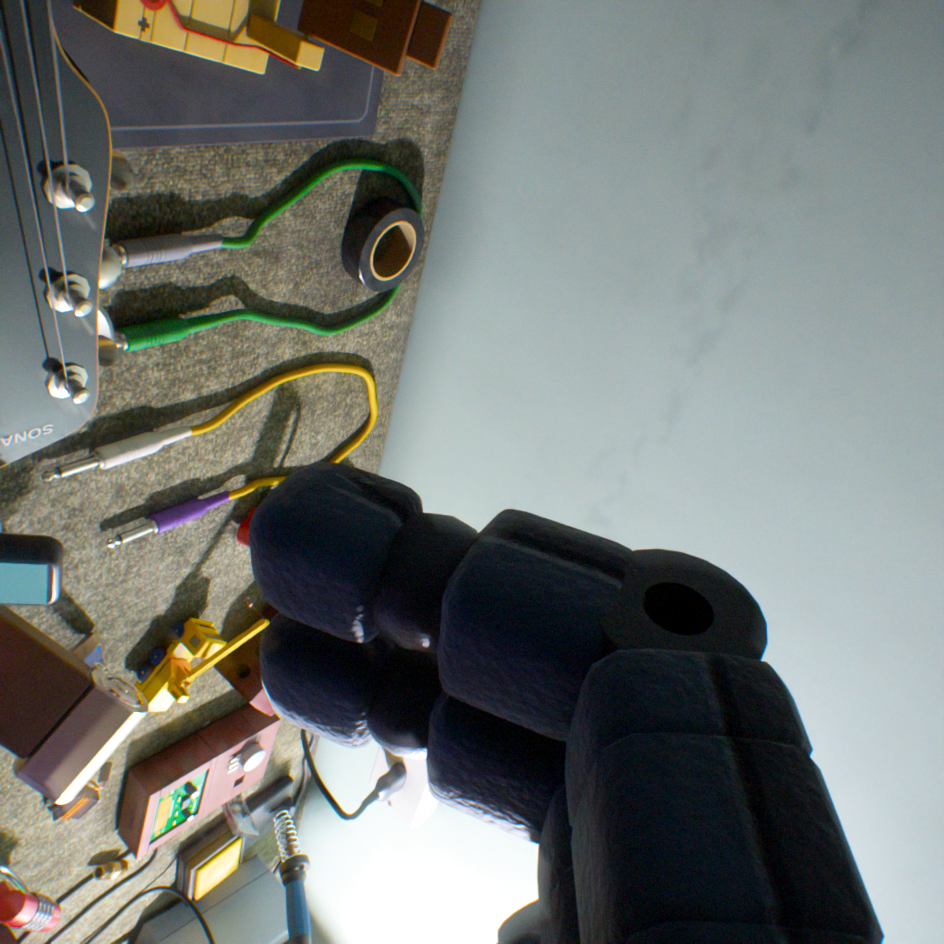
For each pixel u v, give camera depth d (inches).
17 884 25.59
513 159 21.38
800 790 2.46
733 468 20.23
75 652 20.16
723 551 21.19
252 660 27.67
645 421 21.40
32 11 8.95
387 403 27.01
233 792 31.44
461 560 3.26
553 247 21.47
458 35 20.38
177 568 23.67
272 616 28.24
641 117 18.83
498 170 21.79
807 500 19.28
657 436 21.32
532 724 3.22
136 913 34.08
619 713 2.64
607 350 21.44
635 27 18.27
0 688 18.23
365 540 3.23
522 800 3.51
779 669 21.28
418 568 3.21
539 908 3.40
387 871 38.47
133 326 17.72
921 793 19.93
